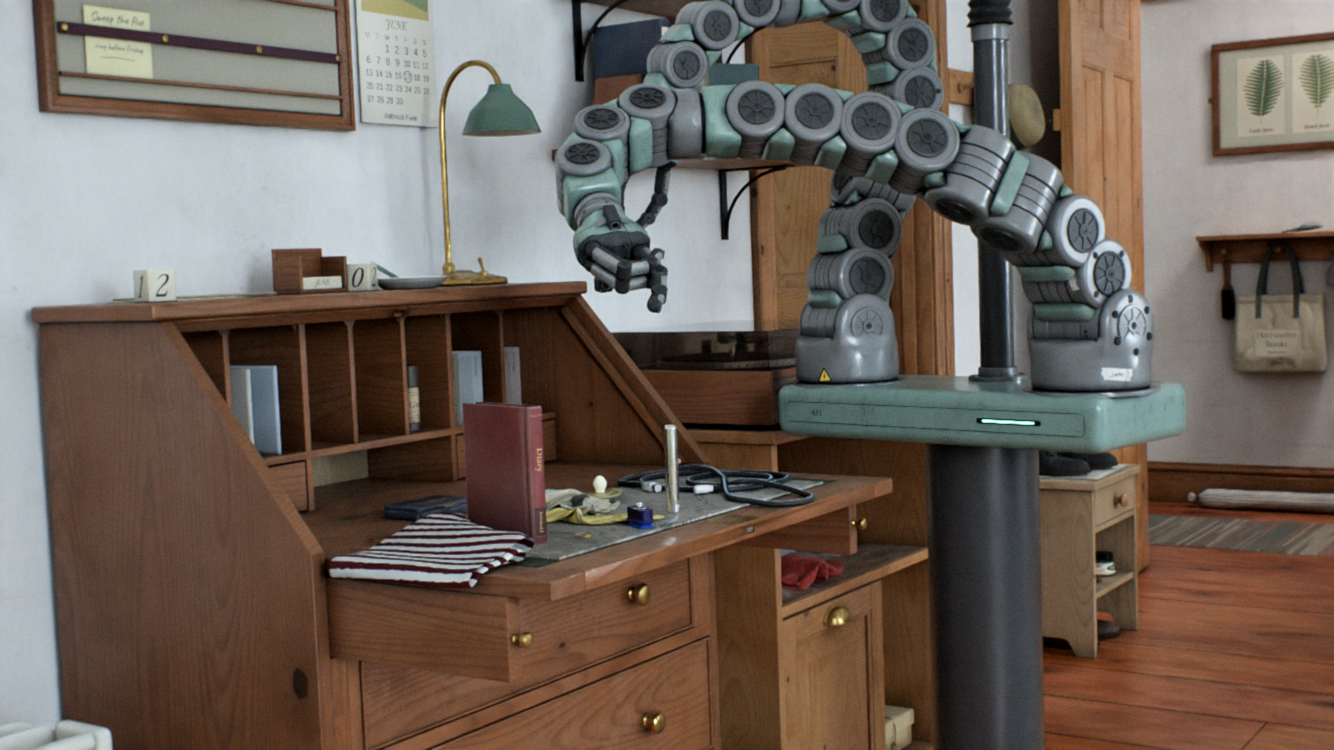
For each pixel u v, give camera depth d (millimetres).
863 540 3231
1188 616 4527
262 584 1741
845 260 2448
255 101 2223
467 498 1811
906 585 3185
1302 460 6239
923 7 4084
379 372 2230
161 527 1829
